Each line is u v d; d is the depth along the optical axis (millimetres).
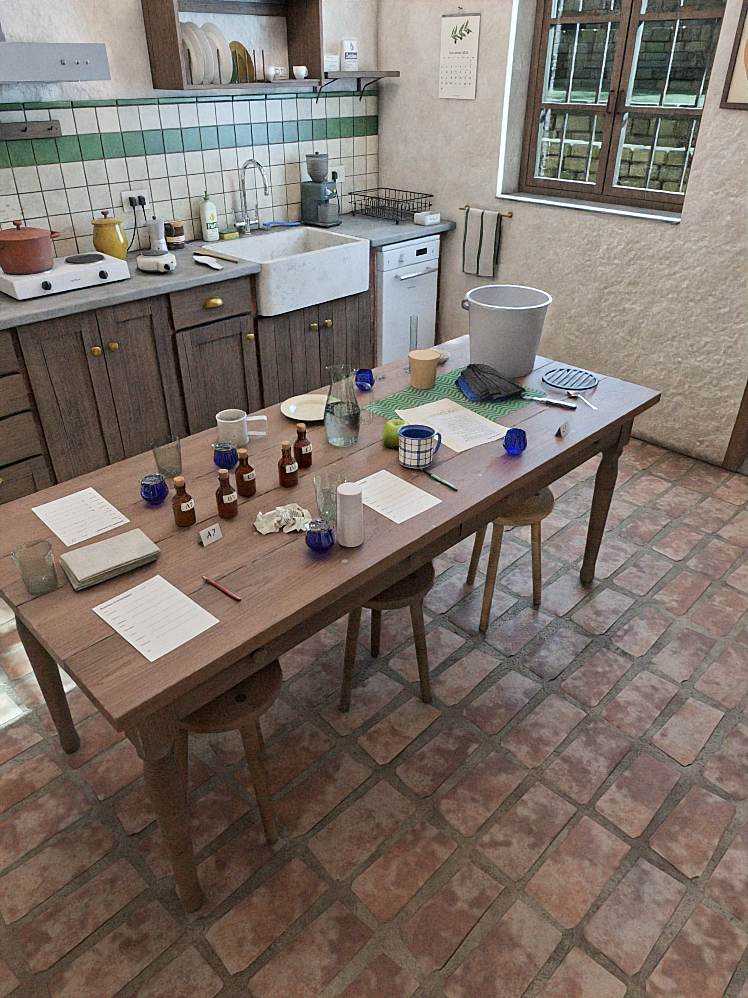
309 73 3509
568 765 1976
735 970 1532
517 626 2463
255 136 3595
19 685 2235
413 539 1579
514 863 1735
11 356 2590
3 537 1589
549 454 1919
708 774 1951
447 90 3712
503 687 2223
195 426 3284
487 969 1532
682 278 3226
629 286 3416
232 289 3147
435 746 2032
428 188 4040
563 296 3688
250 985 1507
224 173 3551
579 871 1718
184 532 1605
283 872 1717
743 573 2716
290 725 2101
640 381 3557
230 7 3259
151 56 3089
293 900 1660
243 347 3308
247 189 3680
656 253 3267
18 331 2575
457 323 4255
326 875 1713
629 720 2111
